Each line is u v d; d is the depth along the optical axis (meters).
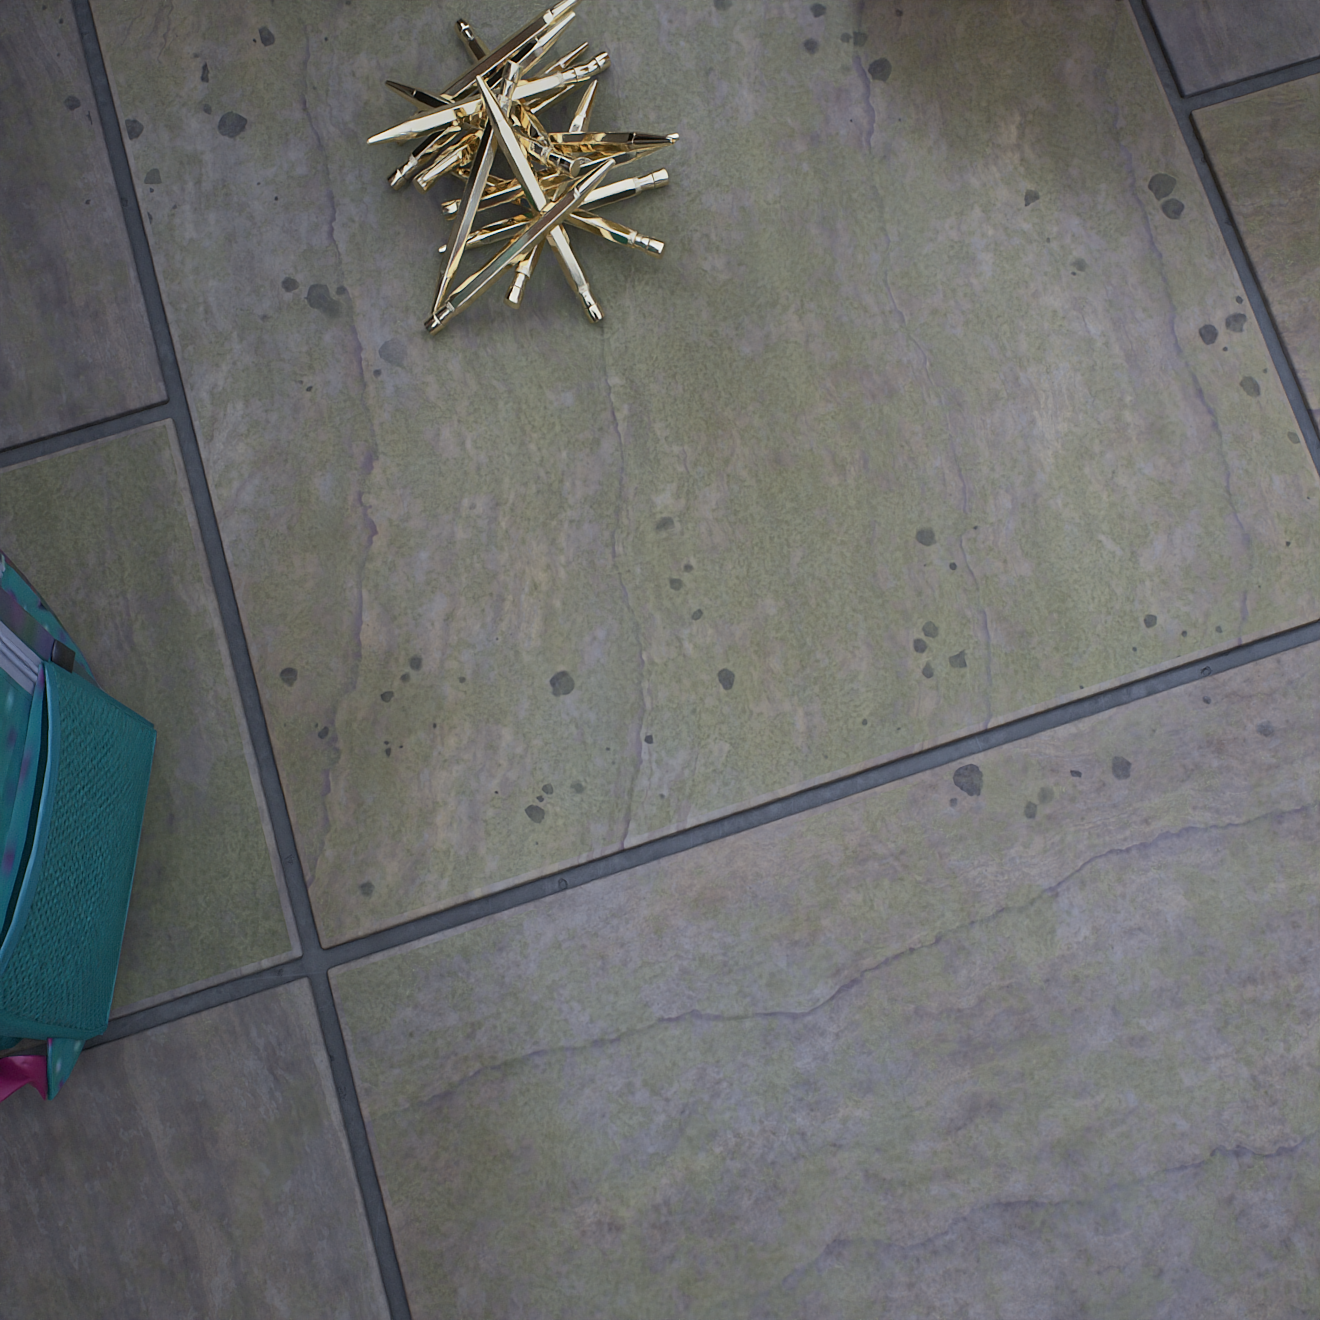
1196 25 0.918
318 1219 0.770
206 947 0.797
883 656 0.833
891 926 0.804
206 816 0.810
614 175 0.892
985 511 0.853
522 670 0.829
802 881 0.808
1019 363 0.872
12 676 0.636
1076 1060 0.791
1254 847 0.816
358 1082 0.783
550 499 0.849
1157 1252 0.772
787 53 0.910
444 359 0.867
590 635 0.835
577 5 0.856
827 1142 0.781
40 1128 0.777
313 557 0.841
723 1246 0.770
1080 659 0.836
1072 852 0.814
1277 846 0.816
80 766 0.690
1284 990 0.800
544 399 0.861
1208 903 0.809
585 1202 0.773
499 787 0.816
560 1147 0.778
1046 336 0.875
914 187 0.892
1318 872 0.813
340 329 0.869
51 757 0.656
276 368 0.864
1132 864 0.813
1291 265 0.887
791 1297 0.765
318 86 0.901
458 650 0.830
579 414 0.861
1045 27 0.917
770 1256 0.769
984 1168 0.779
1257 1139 0.784
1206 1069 0.791
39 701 0.657
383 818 0.812
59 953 0.687
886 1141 0.781
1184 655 0.837
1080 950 0.803
